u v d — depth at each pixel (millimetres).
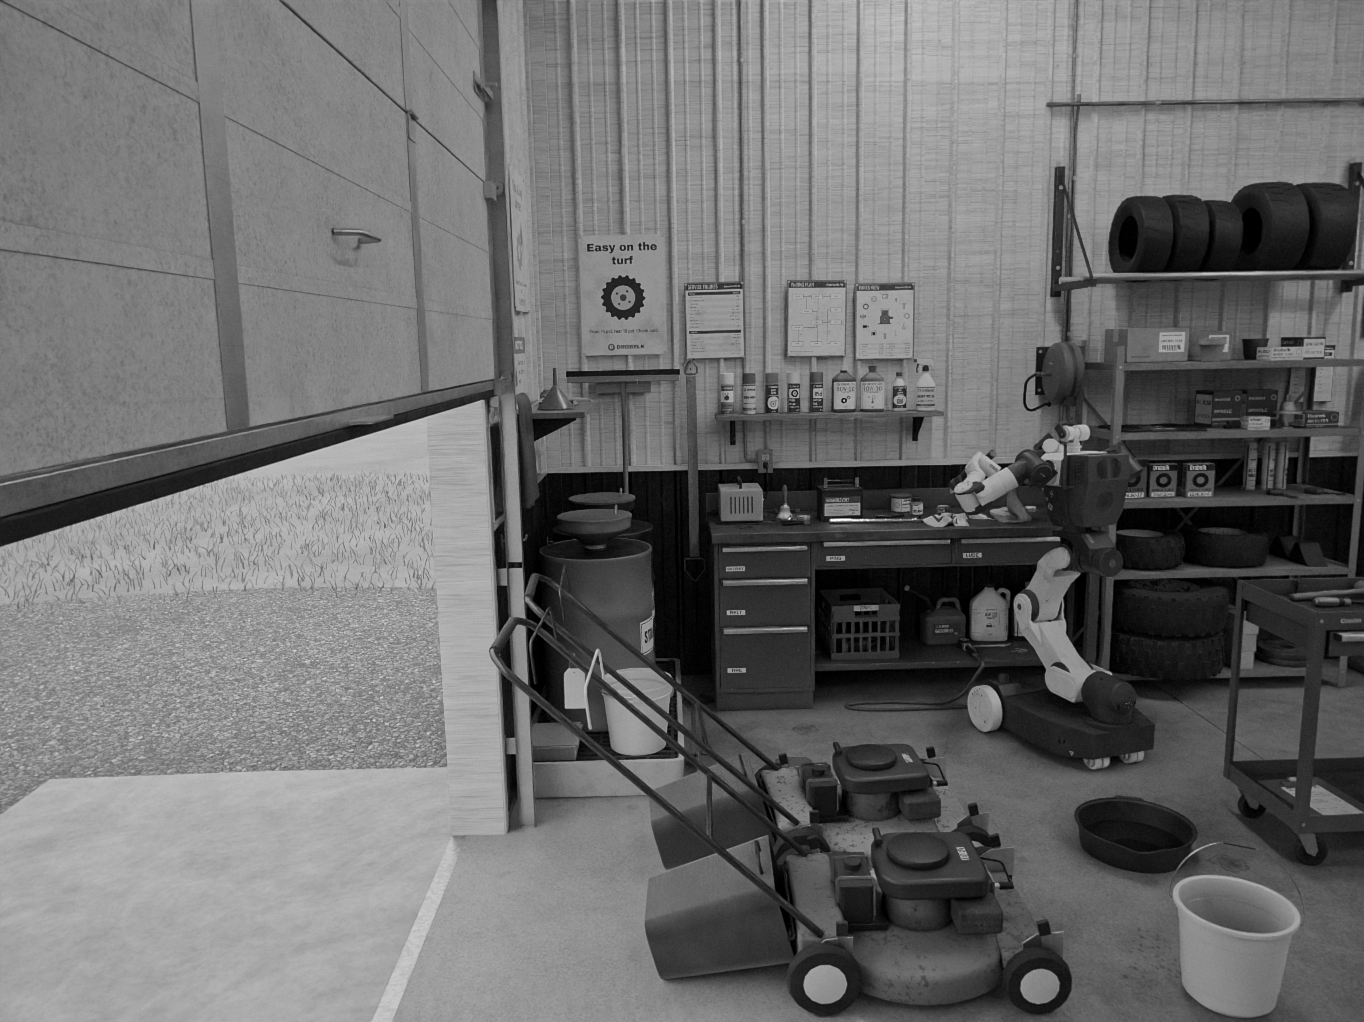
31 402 880
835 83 4833
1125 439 4656
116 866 3421
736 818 3243
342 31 1772
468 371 2851
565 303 4981
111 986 2759
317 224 1626
